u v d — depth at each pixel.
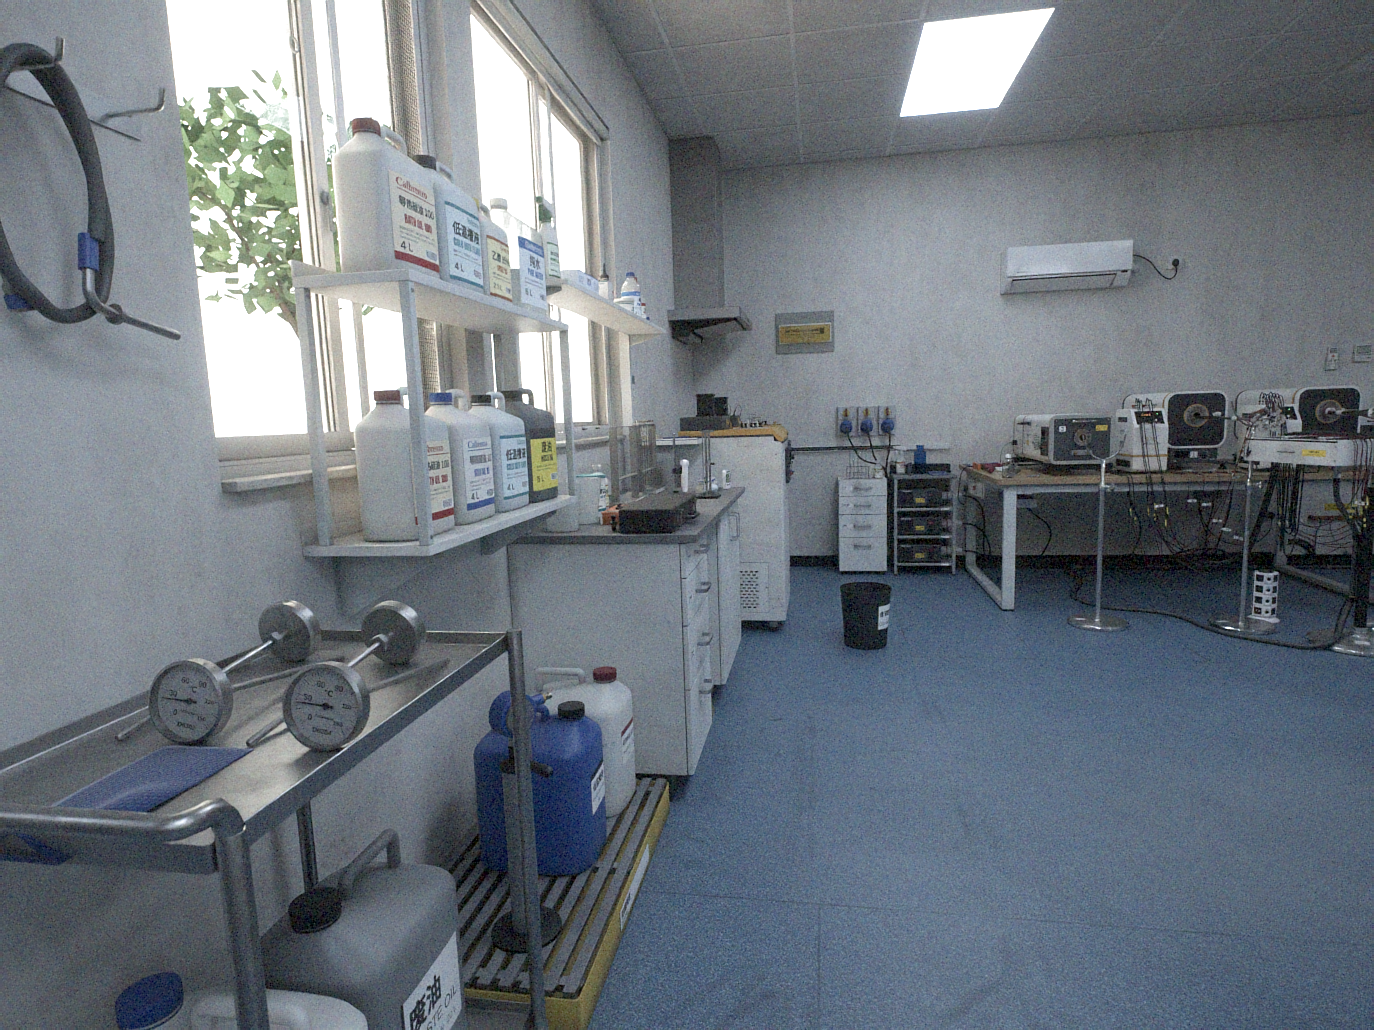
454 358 2.156
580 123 3.321
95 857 0.677
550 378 3.054
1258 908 1.830
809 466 5.961
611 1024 1.547
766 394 5.943
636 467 3.351
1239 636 3.869
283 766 0.856
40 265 0.977
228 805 0.649
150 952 1.125
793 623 4.437
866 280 5.708
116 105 1.081
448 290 1.495
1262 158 5.176
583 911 1.730
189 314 1.207
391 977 1.082
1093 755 2.651
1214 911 1.825
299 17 1.599
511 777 1.597
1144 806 2.307
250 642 1.328
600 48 3.510
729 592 3.379
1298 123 5.114
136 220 1.115
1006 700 3.172
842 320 5.775
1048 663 3.605
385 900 1.171
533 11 2.686
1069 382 5.566
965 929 1.792
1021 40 3.837
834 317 5.781
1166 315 5.401
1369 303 5.183
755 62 4.012
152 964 1.128
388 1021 1.080
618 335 3.769
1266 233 5.231
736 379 5.967
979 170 5.479
